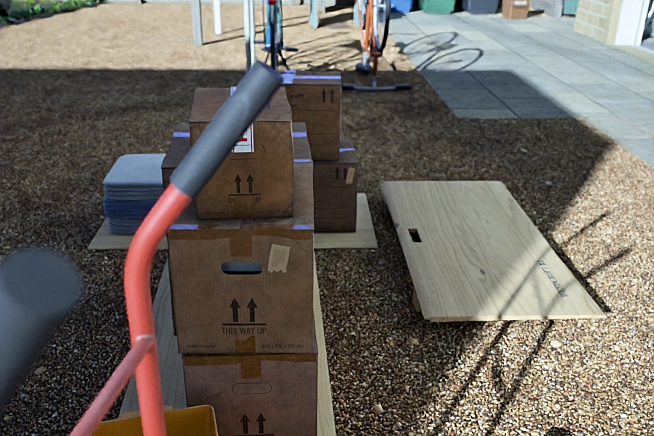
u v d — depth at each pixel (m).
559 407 1.951
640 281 2.635
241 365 1.594
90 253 2.771
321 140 2.798
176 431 1.561
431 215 2.942
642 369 2.120
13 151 3.918
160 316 2.324
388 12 4.685
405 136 4.293
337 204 2.895
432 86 5.558
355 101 5.075
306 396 1.648
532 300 2.305
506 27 8.547
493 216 2.943
